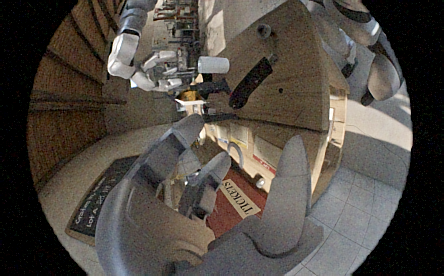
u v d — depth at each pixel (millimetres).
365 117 334
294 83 131
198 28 2886
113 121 3051
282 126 171
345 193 318
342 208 253
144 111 3504
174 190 575
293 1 68
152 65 229
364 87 293
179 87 3836
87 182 519
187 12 2504
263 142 214
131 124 3379
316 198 308
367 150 329
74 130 1133
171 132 93
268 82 176
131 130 3363
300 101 130
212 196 104
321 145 112
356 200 231
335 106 387
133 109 3320
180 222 55
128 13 96
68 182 389
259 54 174
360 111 368
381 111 193
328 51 460
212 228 157
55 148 475
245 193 239
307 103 121
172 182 648
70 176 486
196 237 54
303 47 98
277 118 175
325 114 103
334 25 102
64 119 781
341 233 149
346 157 503
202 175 115
